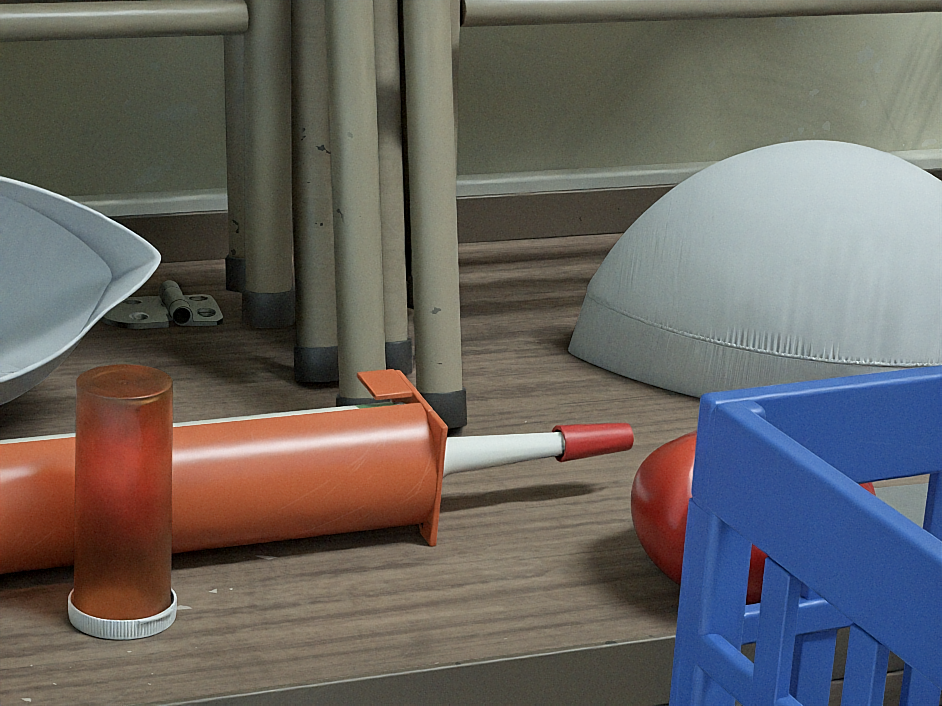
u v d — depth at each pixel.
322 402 1.111
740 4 1.165
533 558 0.965
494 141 1.470
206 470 0.920
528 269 1.313
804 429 0.749
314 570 0.943
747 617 0.768
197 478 0.918
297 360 1.124
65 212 1.040
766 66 1.523
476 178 1.460
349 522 0.953
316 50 1.100
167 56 1.374
